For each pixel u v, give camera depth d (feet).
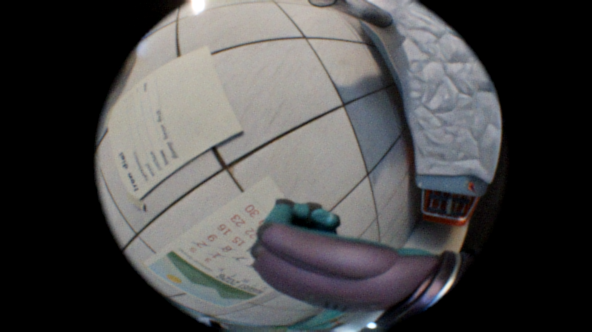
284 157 0.665
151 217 0.333
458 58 0.306
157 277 0.209
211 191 0.507
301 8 0.592
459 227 1.554
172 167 0.410
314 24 0.672
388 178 1.208
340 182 0.865
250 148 0.586
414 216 2.255
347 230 0.968
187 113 0.425
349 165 0.894
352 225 0.991
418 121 1.034
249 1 0.379
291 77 0.643
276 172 0.651
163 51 0.255
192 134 0.449
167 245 0.354
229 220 0.544
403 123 1.357
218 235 0.514
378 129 1.050
